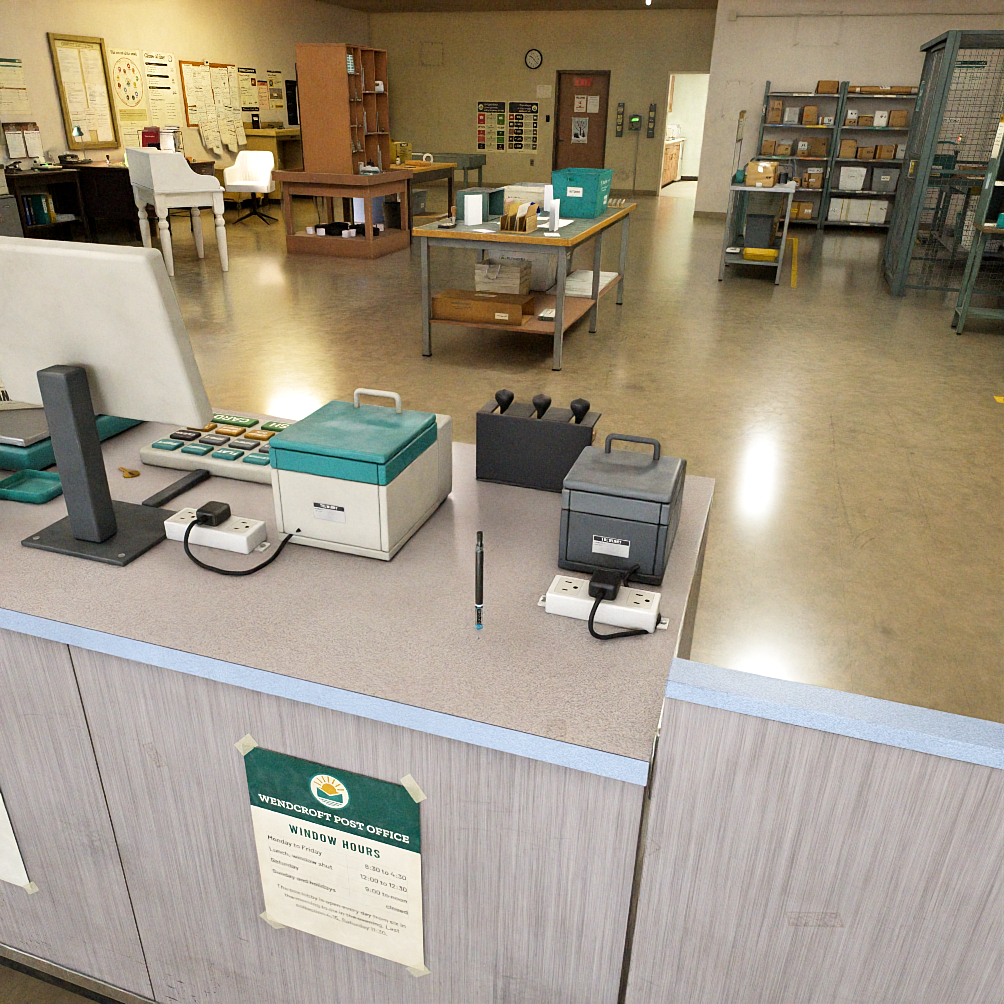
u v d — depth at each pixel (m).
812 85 11.471
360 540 1.173
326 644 0.997
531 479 1.405
